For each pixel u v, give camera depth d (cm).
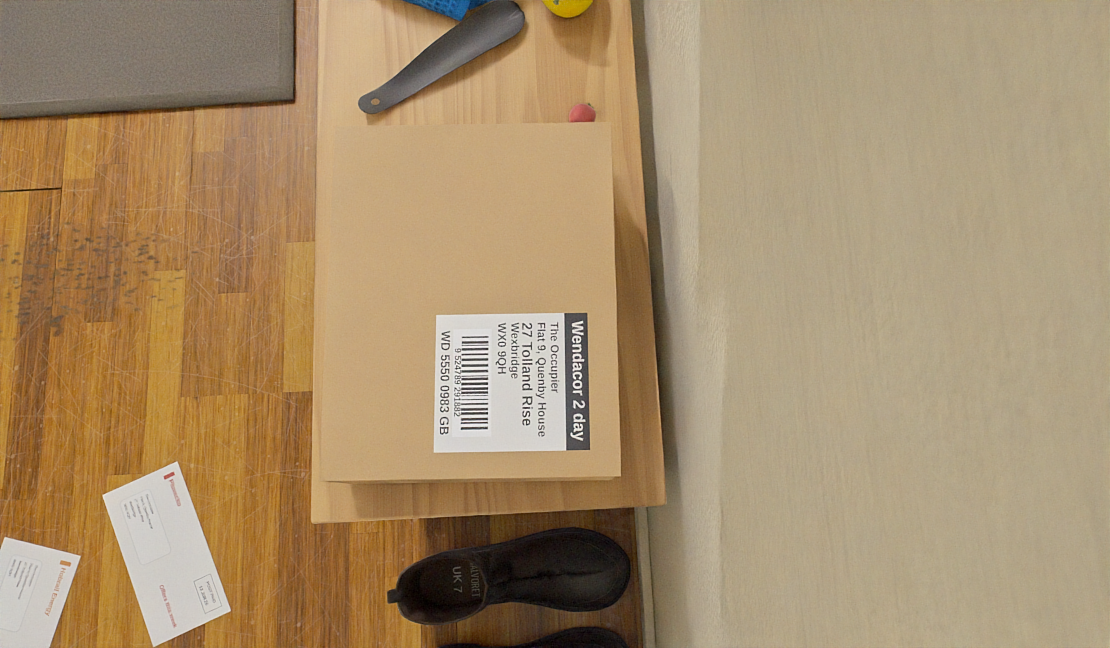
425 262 64.9
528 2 79.0
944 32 20.0
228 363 118.5
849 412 28.1
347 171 66.5
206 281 121.1
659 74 74.2
